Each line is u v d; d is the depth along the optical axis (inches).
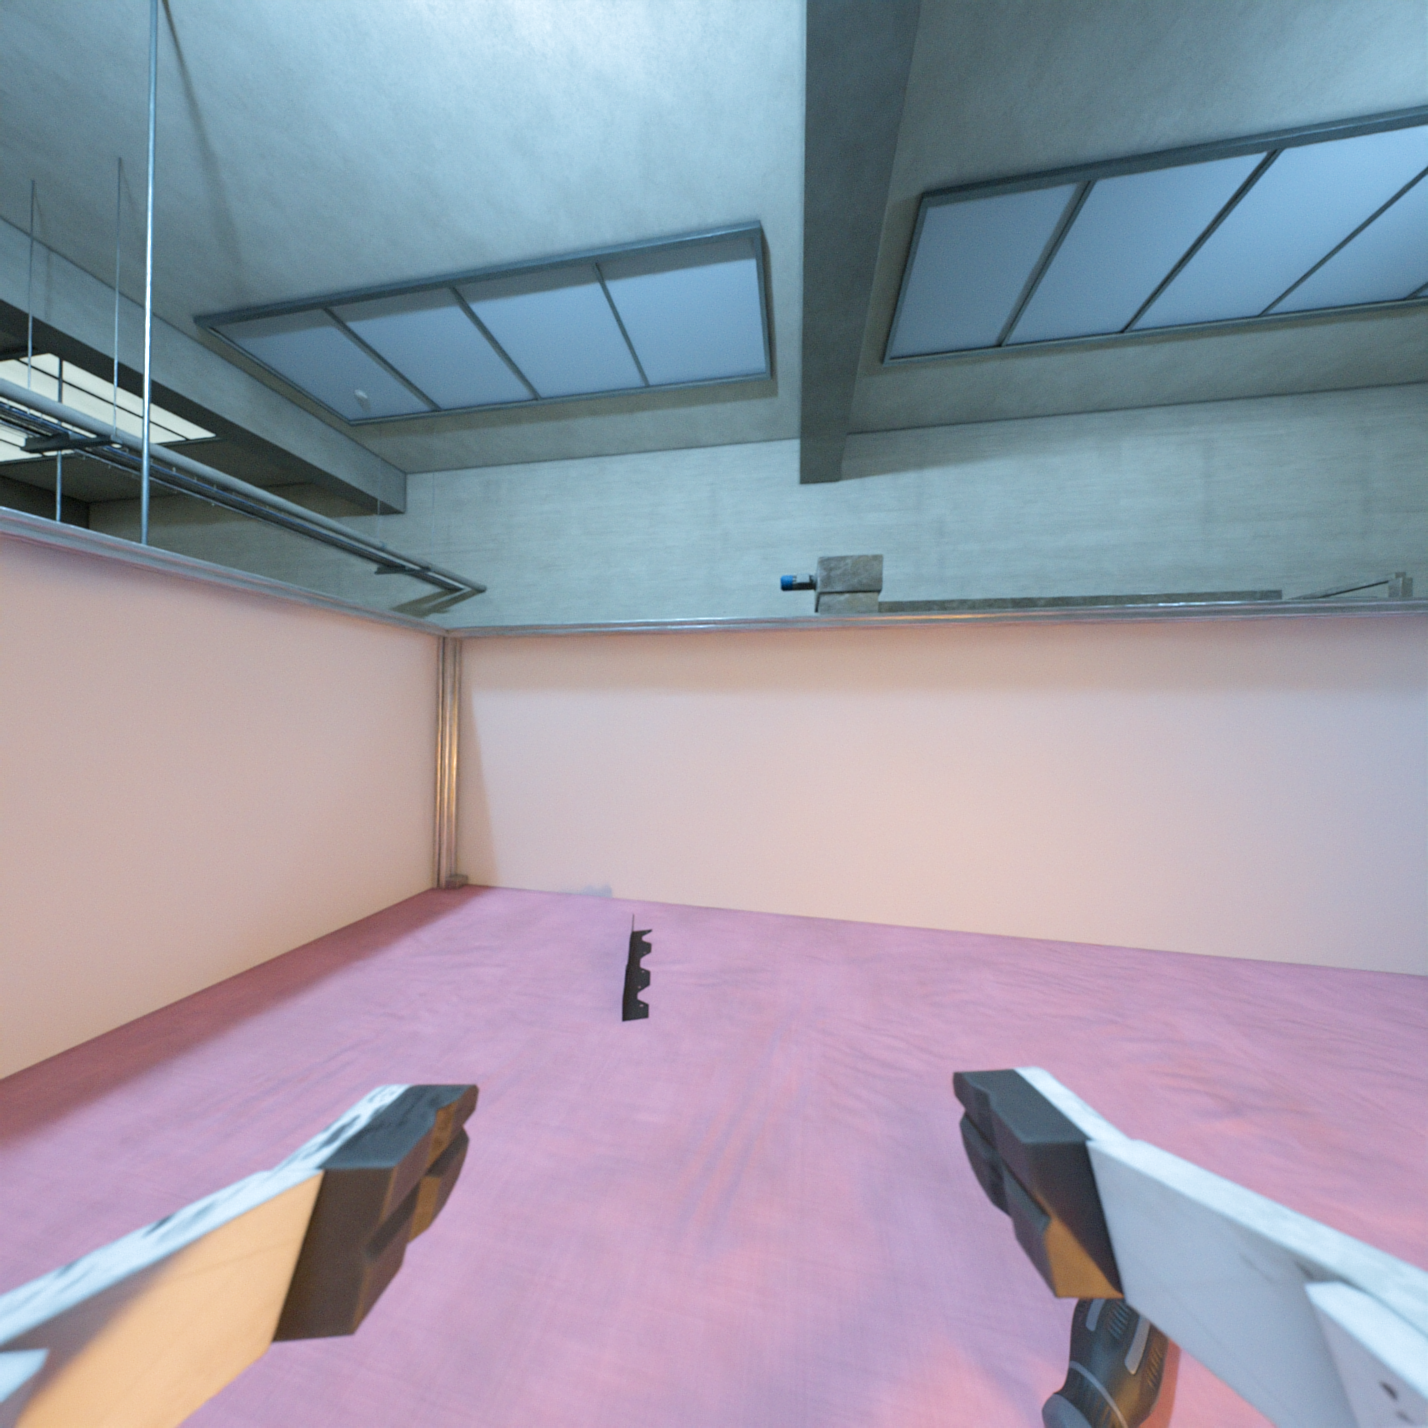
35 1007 15.34
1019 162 92.67
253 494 119.42
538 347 140.43
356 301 124.25
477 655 32.30
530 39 76.78
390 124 88.07
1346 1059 16.42
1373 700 22.42
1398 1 71.51
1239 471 158.58
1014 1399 8.05
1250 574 158.04
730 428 178.47
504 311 128.12
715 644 28.91
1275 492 156.80
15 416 90.58
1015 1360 8.54
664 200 100.33
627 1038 16.99
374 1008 18.53
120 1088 14.42
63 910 15.87
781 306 125.61
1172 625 24.07
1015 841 25.54
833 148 76.03
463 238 108.89
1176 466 161.80
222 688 20.03
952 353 139.39
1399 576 61.30
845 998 19.63
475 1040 16.78
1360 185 95.63
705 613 190.83
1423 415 149.85
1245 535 158.28
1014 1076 2.43
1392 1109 14.29
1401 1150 12.90
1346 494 153.39
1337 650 22.70
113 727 16.91
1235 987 20.87
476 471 209.04
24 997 15.12
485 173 95.80
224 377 147.02
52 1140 12.65
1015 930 25.53
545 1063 15.71
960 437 173.93
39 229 108.17
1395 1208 11.34
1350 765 22.59
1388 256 109.92
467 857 32.45
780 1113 13.84
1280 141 87.64
